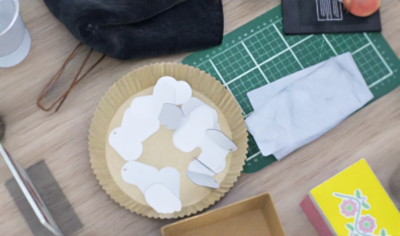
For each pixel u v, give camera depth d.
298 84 1.057
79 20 1.015
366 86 1.065
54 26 1.100
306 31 1.082
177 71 1.047
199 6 1.089
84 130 1.055
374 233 0.915
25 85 1.074
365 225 0.918
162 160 1.040
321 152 1.042
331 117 1.036
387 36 1.091
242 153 1.013
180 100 1.049
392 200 1.022
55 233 0.952
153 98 1.052
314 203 0.941
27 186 0.914
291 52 1.082
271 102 1.043
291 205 1.022
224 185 1.013
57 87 1.073
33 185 1.019
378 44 1.085
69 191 1.030
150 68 1.042
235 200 1.024
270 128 1.022
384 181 1.030
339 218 0.921
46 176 1.036
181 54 1.086
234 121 1.035
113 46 1.039
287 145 1.029
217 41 1.072
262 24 1.095
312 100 1.047
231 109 1.034
